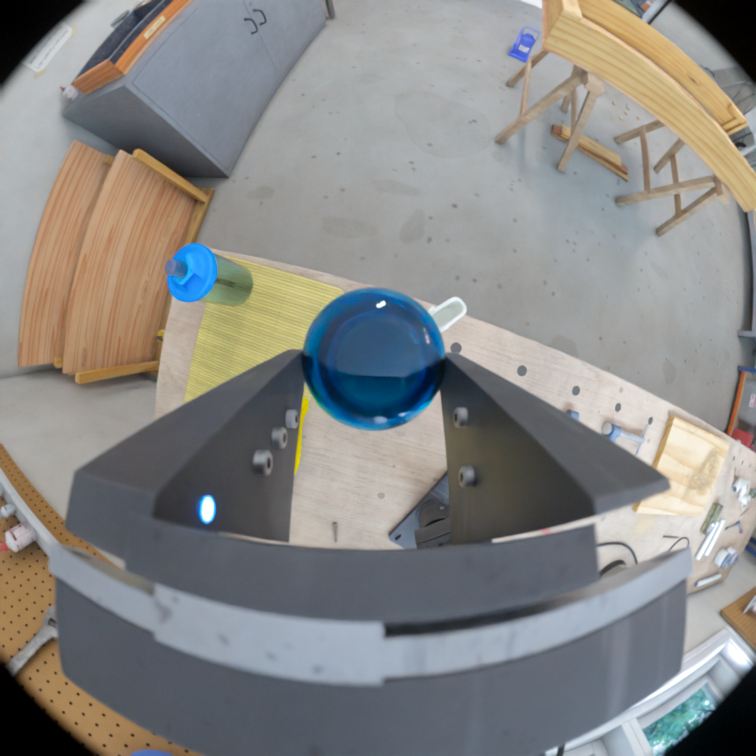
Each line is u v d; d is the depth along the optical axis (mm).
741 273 1153
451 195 1272
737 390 1279
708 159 466
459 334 468
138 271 1085
